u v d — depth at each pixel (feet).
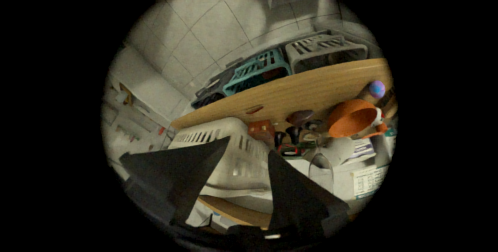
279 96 0.604
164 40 2.302
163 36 2.160
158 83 3.585
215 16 1.830
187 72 3.590
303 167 1.439
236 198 1.617
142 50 2.455
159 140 4.837
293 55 1.017
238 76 1.261
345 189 0.837
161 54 2.794
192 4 1.441
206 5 1.532
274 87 0.557
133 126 3.463
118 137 2.506
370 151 0.671
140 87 2.769
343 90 0.445
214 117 0.965
